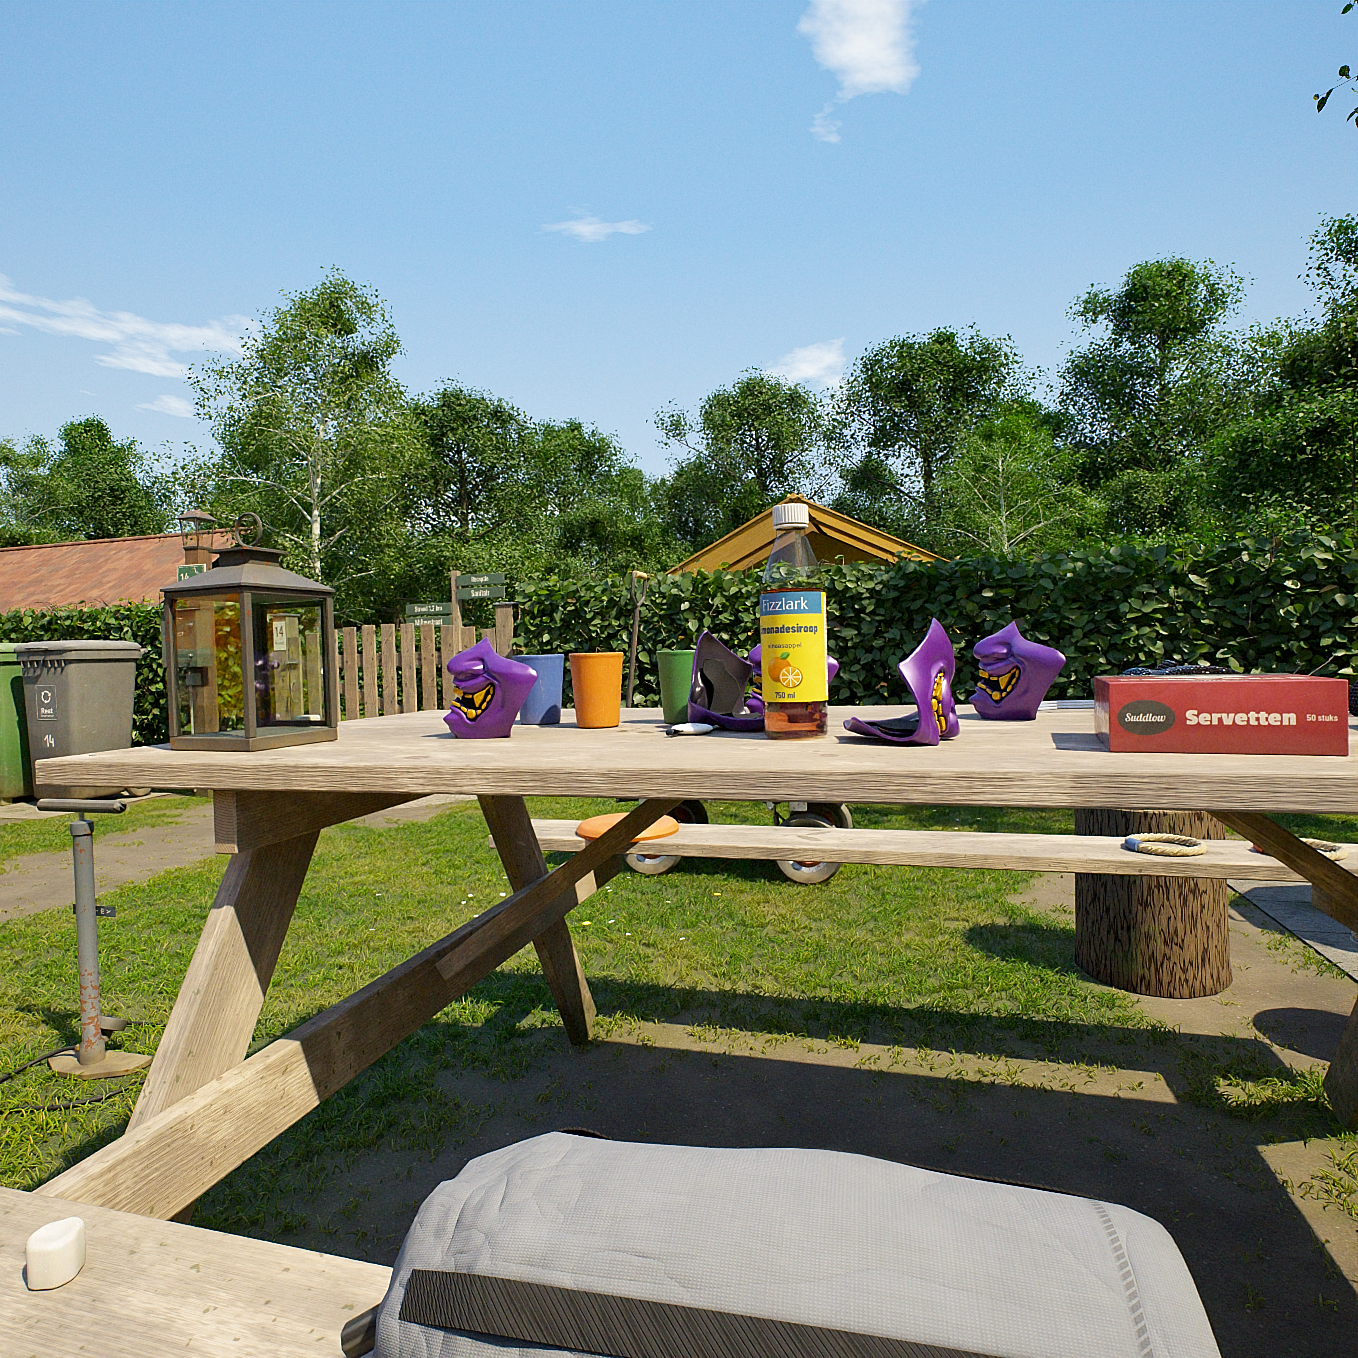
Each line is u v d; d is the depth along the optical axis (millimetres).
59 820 4655
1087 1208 358
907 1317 311
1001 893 2788
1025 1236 338
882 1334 308
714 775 691
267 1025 1938
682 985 2079
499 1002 2025
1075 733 882
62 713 5115
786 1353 306
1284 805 577
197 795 5391
